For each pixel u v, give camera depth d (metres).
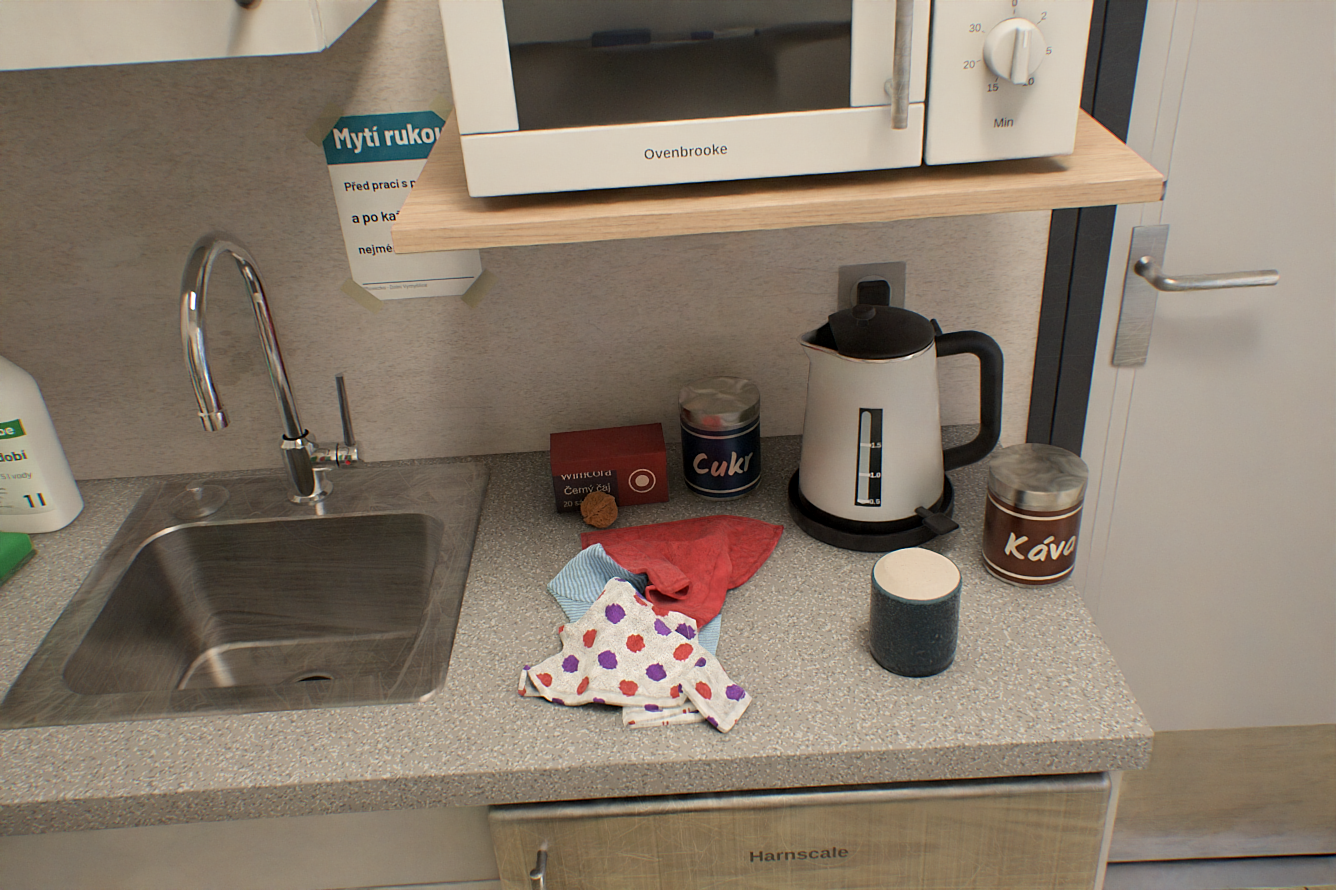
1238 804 1.869
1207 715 1.773
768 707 1.040
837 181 0.912
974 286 1.350
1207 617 1.676
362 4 1.048
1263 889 1.890
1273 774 1.835
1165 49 1.271
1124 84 1.229
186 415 1.424
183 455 1.453
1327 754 1.814
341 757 1.023
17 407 1.286
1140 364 1.466
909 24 0.789
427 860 1.111
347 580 1.393
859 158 0.879
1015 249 1.327
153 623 1.333
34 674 1.144
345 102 1.233
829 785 1.028
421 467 1.428
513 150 0.872
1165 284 1.341
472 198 0.935
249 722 1.069
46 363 1.386
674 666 1.072
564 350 1.385
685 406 1.287
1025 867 1.066
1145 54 1.273
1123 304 1.418
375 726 1.053
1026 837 1.046
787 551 1.237
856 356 1.147
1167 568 1.631
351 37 1.200
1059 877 1.073
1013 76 0.821
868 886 1.077
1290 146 1.328
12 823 1.018
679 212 0.879
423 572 1.387
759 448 1.327
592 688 1.041
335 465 1.357
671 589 1.139
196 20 0.901
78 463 1.457
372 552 1.376
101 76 1.218
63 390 1.404
